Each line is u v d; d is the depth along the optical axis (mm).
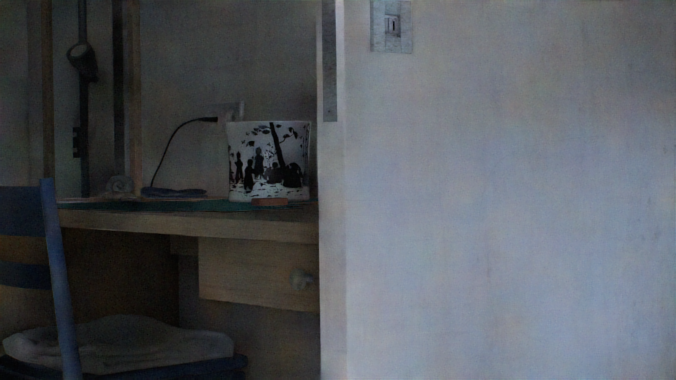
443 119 1236
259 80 2877
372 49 1162
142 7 3240
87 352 2271
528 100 1327
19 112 3700
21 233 2196
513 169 1311
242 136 2466
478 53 1271
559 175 1365
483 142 1278
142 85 3250
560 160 1366
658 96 1496
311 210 2111
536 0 1334
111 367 2254
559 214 1366
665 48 1505
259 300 1859
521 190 1320
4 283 2281
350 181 1150
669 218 1515
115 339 2485
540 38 1340
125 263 3026
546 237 1350
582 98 1392
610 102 1429
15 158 3692
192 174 3090
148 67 3226
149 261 3074
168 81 3159
